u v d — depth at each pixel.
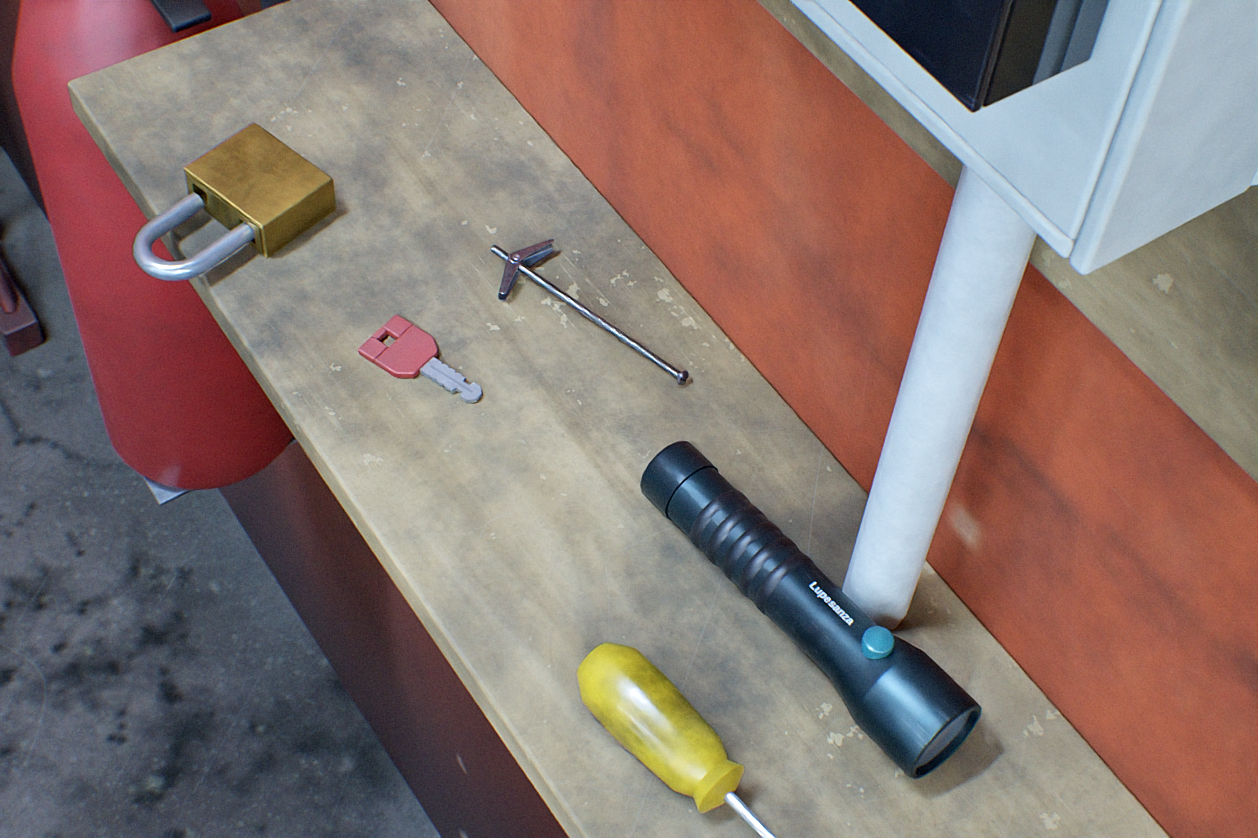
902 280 0.606
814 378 0.686
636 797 0.603
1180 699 0.570
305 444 0.695
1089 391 0.544
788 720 0.624
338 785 1.658
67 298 1.997
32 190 2.075
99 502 1.833
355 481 0.674
